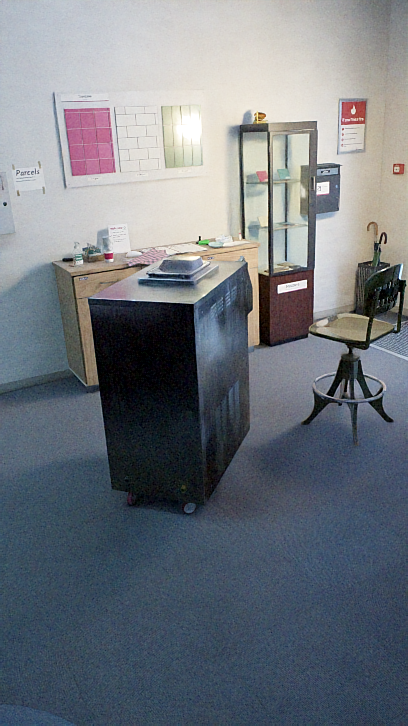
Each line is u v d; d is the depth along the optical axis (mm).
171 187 4548
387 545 2598
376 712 1866
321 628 2188
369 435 3517
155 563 2562
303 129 4488
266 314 4914
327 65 4896
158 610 2309
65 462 3397
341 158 5253
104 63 4036
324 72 4902
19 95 3840
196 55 4331
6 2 3648
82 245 4344
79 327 4056
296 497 2967
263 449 3425
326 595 2340
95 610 2325
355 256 5686
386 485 3026
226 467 3065
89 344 4111
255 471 3210
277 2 4514
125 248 4412
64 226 4238
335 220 5432
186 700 1938
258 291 4681
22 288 4225
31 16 3737
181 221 4676
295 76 4781
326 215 5364
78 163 4127
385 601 2296
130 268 4089
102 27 3960
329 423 3683
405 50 4992
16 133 3899
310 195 4687
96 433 3710
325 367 4534
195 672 2037
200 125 4482
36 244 4180
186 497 2799
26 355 4389
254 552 2598
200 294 2540
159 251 4345
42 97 3910
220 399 2868
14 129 3886
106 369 2685
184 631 2206
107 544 2697
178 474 2765
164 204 4562
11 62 3760
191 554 2605
